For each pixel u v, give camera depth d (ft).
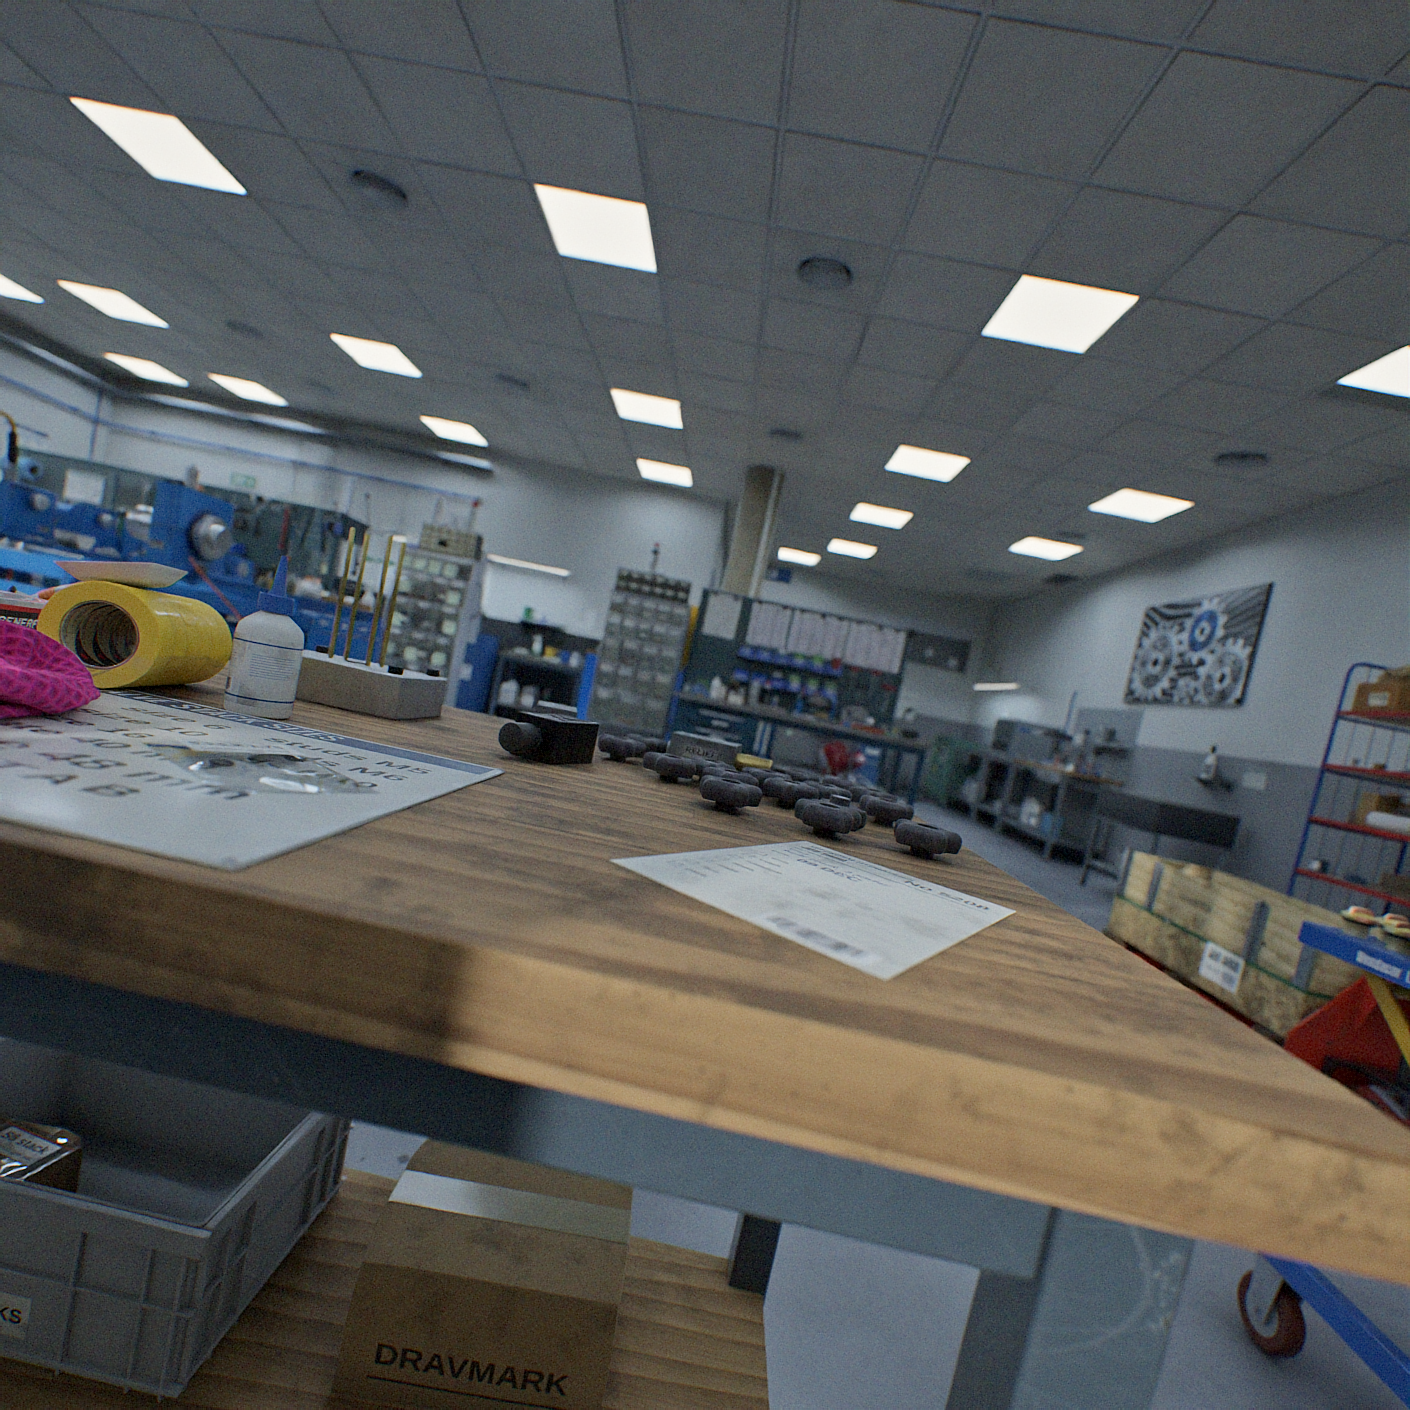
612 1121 0.912
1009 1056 0.759
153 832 0.867
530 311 15.994
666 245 12.522
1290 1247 0.731
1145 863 11.031
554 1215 2.596
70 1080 3.100
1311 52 7.140
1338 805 15.083
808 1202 0.905
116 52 10.660
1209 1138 0.729
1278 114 7.847
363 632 11.852
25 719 1.298
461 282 15.346
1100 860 23.045
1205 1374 3.998
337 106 10.791
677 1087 0.753
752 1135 0.904
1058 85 8.047
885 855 1.794
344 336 19.681
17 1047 2.828
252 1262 2.494
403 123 10.861
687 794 2.114
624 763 2.526
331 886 0.835
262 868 0.846
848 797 2.399
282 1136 3.068
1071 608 29.270
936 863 1.833
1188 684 20.666
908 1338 3.824
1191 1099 0.747
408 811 1.248
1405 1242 0.725
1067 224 10.086
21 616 2.047
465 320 17.130
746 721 16.860
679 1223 4.298
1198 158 8.601
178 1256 2.146
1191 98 7.874
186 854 0.822
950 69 8.125
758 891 1.195
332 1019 0.767
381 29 9.221
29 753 1.090
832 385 16.511
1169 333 12.036
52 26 10.376
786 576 32.998
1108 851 23.035
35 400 26.057
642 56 8.804
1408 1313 4.868
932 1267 4.372
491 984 0.756
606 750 2.515
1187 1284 4.696
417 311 17.189
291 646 1.895
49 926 0.776
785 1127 0.750
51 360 25.691
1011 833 29.048
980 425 16.965
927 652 38.592
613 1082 0.756
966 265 11.398
